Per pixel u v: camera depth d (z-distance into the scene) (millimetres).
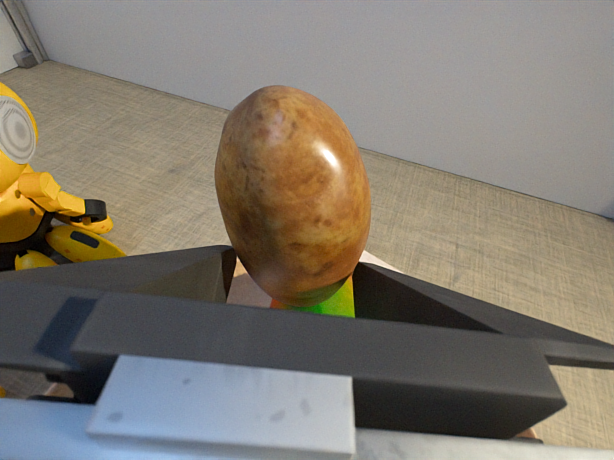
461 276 326
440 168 432
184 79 475
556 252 357
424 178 421
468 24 317
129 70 498
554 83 325
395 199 391
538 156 378
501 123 368
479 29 316
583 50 301
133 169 388
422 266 330
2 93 182
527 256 350
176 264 69
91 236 250
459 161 416
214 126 457
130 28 448
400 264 330
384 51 358
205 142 432
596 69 307
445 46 336
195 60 447
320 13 354
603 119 332
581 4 280
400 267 327
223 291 118
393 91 384
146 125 446
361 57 371
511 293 318
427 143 414
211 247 118
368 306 114
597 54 299
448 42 332
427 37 336
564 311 310
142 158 401
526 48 314
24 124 189
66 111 452
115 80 515
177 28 424
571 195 396
